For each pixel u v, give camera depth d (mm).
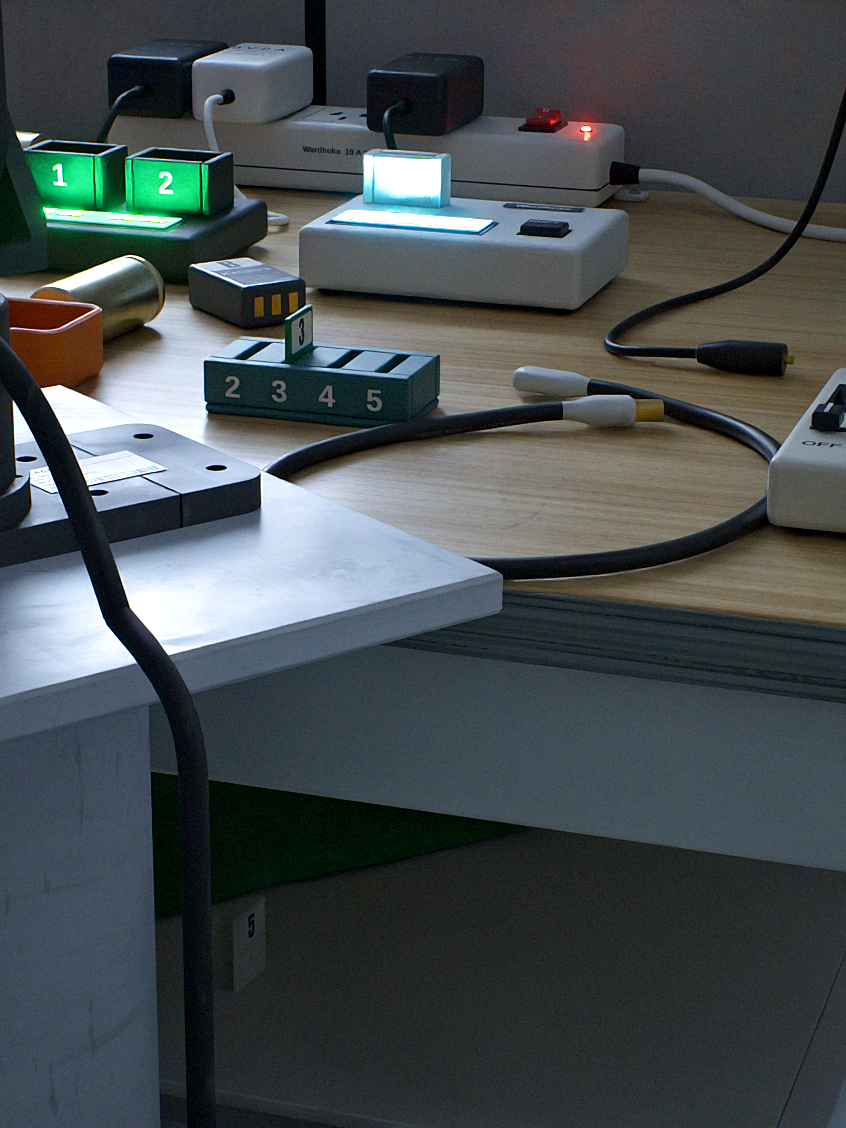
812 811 800
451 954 1086
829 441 848
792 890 1144
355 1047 1014
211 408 967
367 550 736
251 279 1090
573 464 911
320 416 954
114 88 1341
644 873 1158
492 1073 997
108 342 1064
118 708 653
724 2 1336
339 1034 1024
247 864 1151
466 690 824
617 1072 998
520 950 1090
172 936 1100
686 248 1234
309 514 766
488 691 822
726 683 782
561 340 1071
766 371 1020
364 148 1328
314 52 1416
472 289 1115
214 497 758
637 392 969
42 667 651
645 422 961
